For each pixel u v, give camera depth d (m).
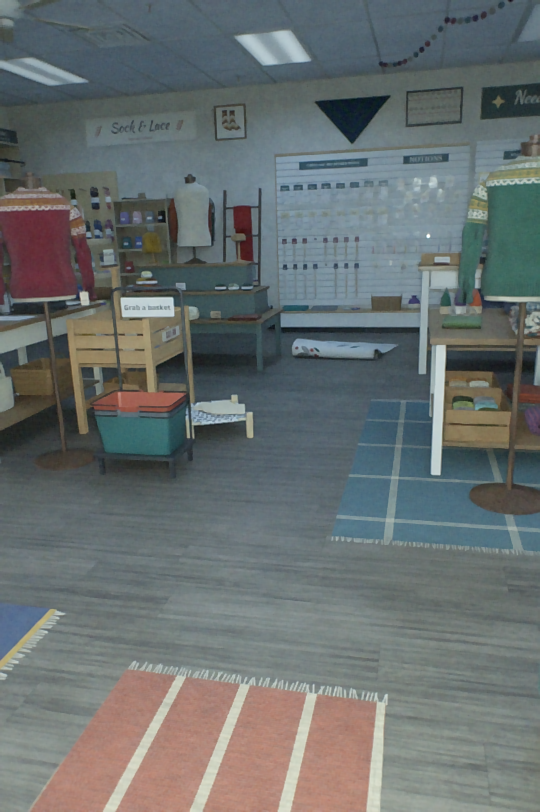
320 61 6.508
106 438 3.384
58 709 1.749
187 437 3.889
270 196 7.788
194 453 3.729
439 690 1.771
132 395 3.583
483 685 1.784
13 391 4.511
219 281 5.989
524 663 1.867
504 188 2.520
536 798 1.430
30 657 1.970
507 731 1.621
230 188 7.869
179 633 2.062
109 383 4.125
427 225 7.472
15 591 2.340
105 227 8.185
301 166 7.581
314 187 7.573
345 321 7.744
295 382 5.358
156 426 3.287
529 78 6.842
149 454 3.363
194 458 3.647
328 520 2.819
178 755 1.575
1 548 2.668
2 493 3.242
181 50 5.957
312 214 7.665
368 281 7.787
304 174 7.611
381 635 2.017
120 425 3.334
